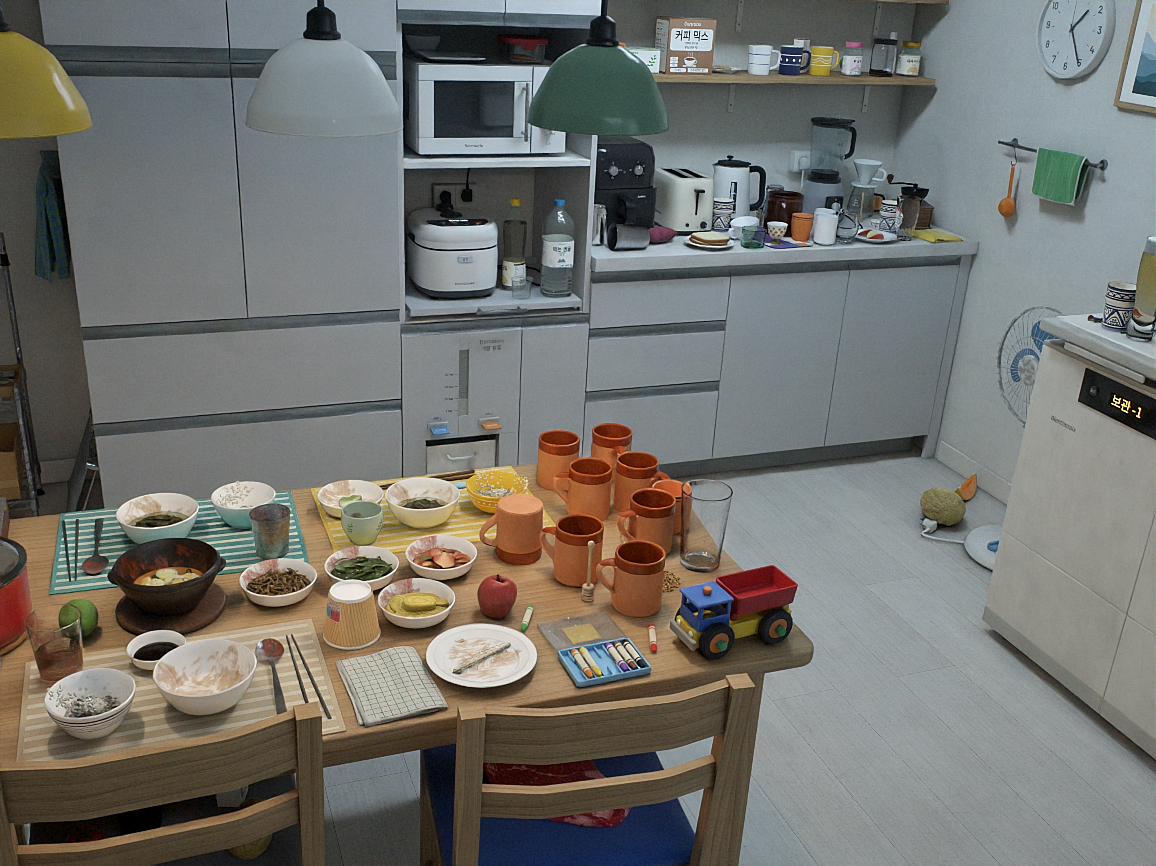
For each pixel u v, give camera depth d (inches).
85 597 73.38
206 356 130.33
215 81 119.40
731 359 155.12
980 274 161.55
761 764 106.25
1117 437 108.12
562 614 74.29
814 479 165.32
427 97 130.21
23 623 68.07
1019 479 121.23
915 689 118.48
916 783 104.84
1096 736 112.65
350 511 82.14
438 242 137.35
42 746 59.83
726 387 156.63
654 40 157.56
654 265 144.63
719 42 160.93
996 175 156.63
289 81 60.29
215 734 56.35
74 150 117.36
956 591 137.56
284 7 118.92
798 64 158.37
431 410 142.68
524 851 70.18
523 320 142.21
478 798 61.30
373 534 80.71
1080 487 113.15
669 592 77.51
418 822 97.06
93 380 127.03
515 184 158.01
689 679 68.92
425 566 77.85
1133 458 106.55
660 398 153.64
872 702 116.02
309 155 125.59
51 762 53.90
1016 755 109.30
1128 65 133.16
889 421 169.01
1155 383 105.08
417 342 138.50
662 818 73.46
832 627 128.75
